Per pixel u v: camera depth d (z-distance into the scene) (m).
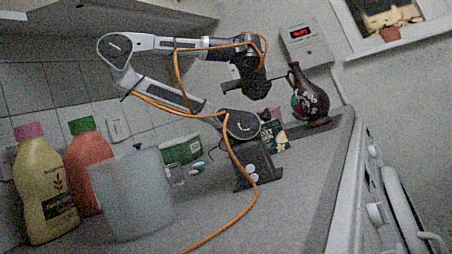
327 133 1.168
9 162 0.955
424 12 1.907
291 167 0.867
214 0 1.922
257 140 0.833
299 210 0.577
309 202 0.600
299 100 1.334
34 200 0.864
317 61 1.726
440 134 1.677
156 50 0.848
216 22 1.904
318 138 1.129
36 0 1.009
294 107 1.344
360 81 1.760
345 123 1.265
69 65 1.306
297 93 1.351
